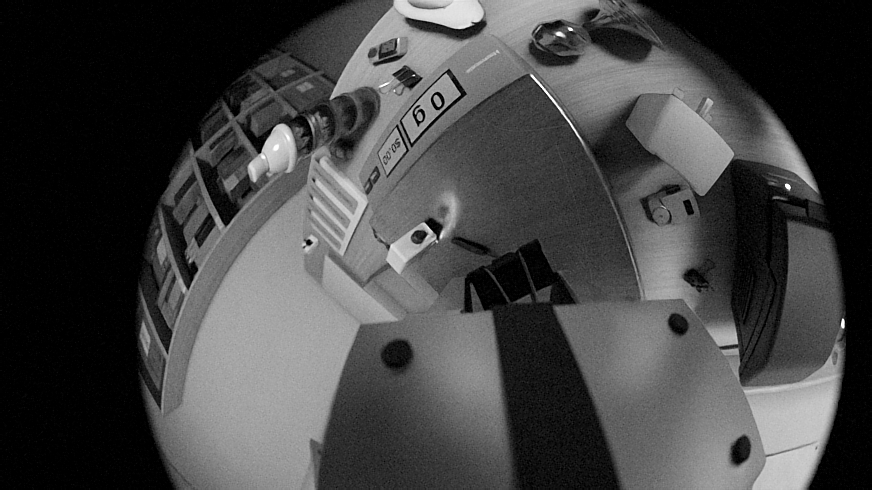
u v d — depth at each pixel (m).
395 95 0.147
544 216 0.179
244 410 0.603
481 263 0.267
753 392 0.164
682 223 0.158
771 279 0.057
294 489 0.712
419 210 0.231
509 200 0.180
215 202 0.327
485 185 0.175
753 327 0.100
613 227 0.155
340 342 1.082
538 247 0.087
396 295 0.620
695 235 0.157
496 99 0.103
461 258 0.275
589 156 0.117
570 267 0.213
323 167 0.266
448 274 0.316
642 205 0.172
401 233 0.279
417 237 0.218
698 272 0.186
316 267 0.785
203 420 0.311
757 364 0.086
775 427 0.093
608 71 0.071
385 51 0.072
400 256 0.218
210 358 0.452
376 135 0.207
